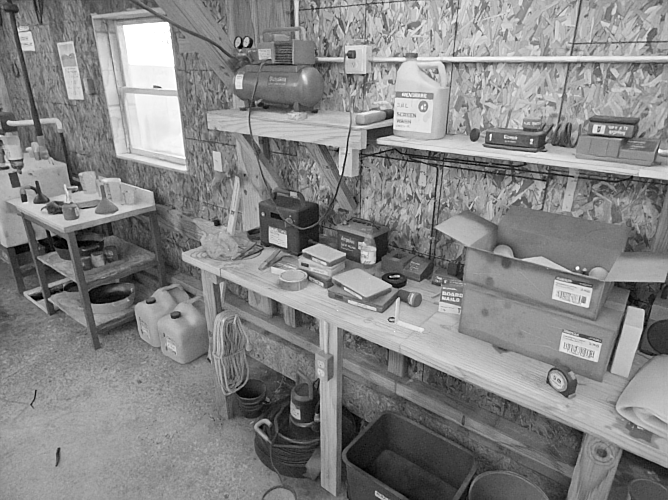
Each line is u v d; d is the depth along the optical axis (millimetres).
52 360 2910
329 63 2038
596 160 1287
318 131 1682
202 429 2367
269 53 1896
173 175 3102
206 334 2938
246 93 2050
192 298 2944
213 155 2750
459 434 2056
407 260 1905
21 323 3321
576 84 1469
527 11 1494
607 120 1256
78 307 3227
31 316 3413
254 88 1875
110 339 3134
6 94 4521
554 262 1519
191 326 2828
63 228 2670
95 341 2999
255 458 2194
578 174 1538
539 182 1630
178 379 2740
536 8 1475
